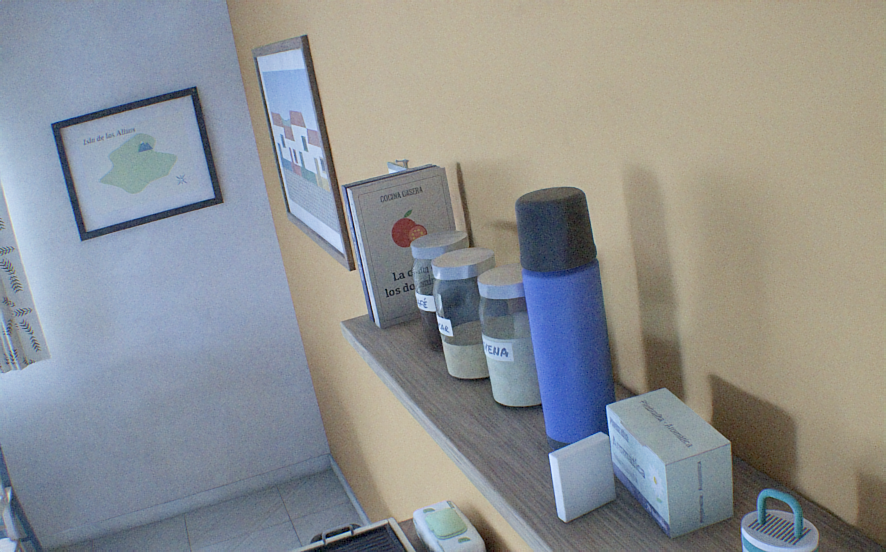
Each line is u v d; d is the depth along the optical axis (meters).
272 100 2.844
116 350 3.566
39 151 3.287
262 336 3.789
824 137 0.597
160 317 3.609
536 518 0.779
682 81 0.746
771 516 0.616
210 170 3.544
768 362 0.733
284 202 3.097
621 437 0.782
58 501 3.592
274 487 3.931
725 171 0.724
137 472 3.702
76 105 3.306
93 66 3.298
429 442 2.035
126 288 3.532
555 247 0.810
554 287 0.821
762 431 0.765
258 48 2.792
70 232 3.400
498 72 1.113
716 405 0.831
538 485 0.834
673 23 0.733
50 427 3.521
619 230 0.928
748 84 0.662
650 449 0.713
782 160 0.649
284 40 2.332
